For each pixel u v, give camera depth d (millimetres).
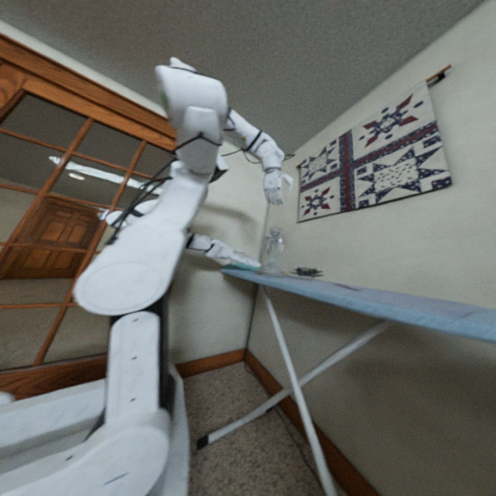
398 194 570
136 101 948
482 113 463
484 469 318
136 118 916
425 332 434
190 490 443
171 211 396
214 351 967
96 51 773
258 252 1273
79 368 661
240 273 654
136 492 245
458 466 341
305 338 733
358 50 681
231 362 1000
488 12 517
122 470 244
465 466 335
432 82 596
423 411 400
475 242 407
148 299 302
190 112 256
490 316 225
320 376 631
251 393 794
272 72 788
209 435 571
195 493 438
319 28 630
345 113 935
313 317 730
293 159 1280
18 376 578
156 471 259
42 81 737
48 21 685
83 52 782
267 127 1106
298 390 434
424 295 456
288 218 1109
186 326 905
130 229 313
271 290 1039
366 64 724
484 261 388
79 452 242
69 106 776
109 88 848
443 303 313
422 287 464
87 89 810
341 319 626
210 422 634
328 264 743
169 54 757
